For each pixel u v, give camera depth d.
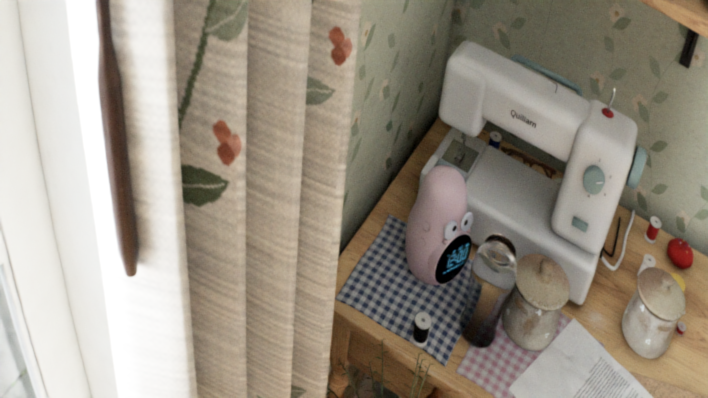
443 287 1.141
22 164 0.725
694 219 1.297
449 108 1.158
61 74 0.643
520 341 1.057
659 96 1.240
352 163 1.136
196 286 0.529
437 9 1.307
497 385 1.012
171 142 0.372
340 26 0.541
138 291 0.437
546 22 1.317
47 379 0.878
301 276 0.699
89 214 0.729
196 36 0.411
